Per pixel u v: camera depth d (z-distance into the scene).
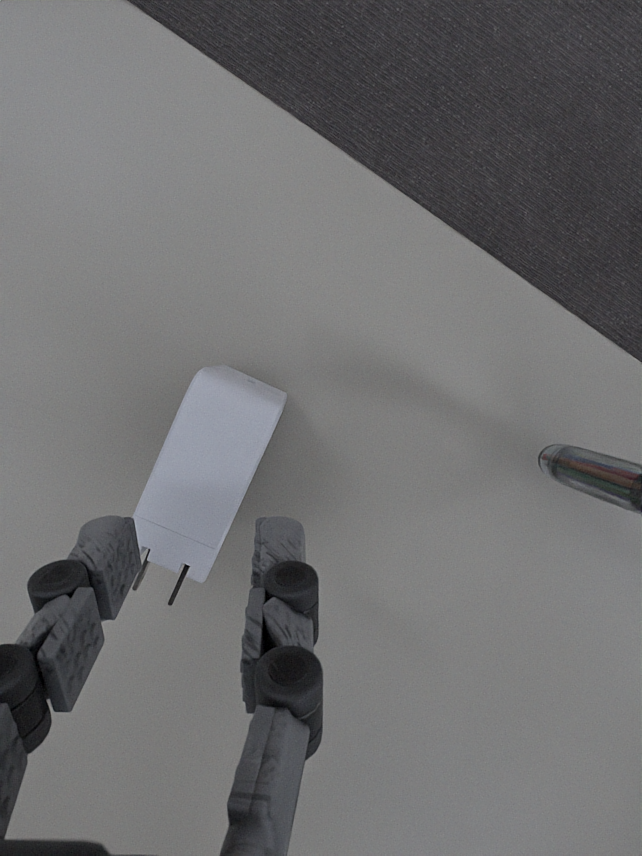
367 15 0.914
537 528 0.247
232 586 0.243
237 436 0.165
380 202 0.229
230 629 0.245
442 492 0.243
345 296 0.233
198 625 0.245
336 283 0.232
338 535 0.243
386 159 0.939
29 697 0.102
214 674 0.247
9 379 0.230
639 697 0.258
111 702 0.247
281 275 0.230
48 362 0.230
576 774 0.260
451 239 0.232
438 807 0.259
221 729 0.250
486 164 0.947
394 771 0.256
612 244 0.971
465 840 0.261
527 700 0.255
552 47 0.932
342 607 0.247
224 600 0.244
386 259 0.232
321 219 0.229
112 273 0.227
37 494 0.236
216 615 0.245
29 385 0.231
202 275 0.229
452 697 0.253
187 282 0.229
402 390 0.238
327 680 0.250
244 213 0.227
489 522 0.246
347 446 0.239
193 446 0.165
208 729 0.250
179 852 0.256
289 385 0.235
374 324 0.234
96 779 0.250
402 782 0.257
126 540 0.144
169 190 0.225
